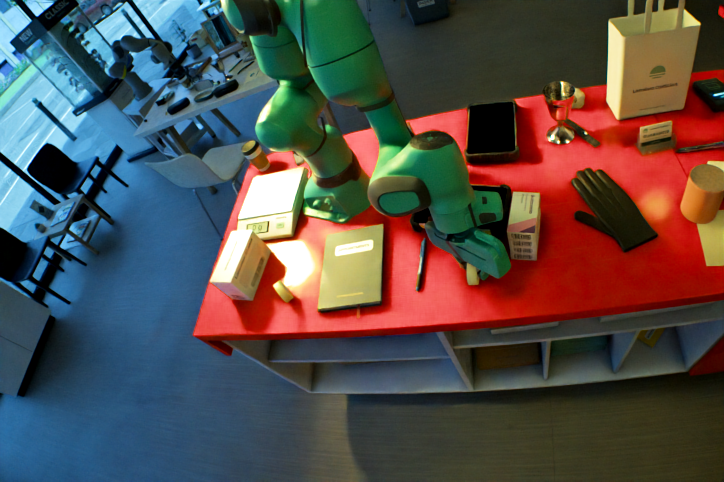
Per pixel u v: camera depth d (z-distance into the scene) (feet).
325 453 5.401
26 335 8.943
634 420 4.170
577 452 4.246
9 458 7.644
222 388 6.653
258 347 4.236
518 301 2.612
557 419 4.559
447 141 2.116
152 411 6.908
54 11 9.216
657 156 2.775
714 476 3.440
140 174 12.643
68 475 6.733
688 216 2.388
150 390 7.214
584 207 2.798
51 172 11.161
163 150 11.781
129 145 13.081
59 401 8.051
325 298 3.132
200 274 8.522
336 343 4.173
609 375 3.881
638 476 3.810
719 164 2.266
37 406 8.269
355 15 1.730
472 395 5.152
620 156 2.911
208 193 10.195
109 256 10.540
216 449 6.013
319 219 3.738
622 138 2.995
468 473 4.598
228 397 6.506
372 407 5.563
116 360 8.053
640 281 2.342
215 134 11.974
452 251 2.710
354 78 1.850
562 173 3.037
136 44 8.221
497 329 3.203
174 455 6.204
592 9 8.954
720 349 2.891
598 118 3.203
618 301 2.337
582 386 4.656
